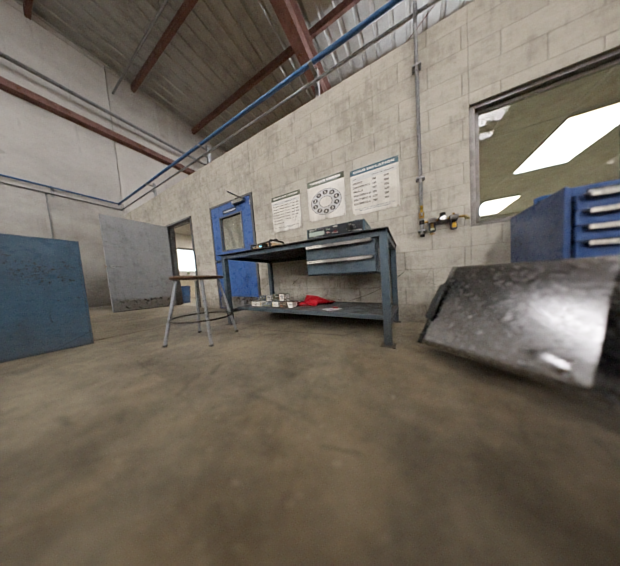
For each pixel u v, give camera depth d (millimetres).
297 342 1153
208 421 520
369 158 1598
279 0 2920
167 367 875
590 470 354
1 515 321
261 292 2401
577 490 323
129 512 317
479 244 1291
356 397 598
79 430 507
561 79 1088
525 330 602
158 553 267
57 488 361
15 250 1062
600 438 419
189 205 3048
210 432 481
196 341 1257
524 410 513
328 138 1764
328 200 1817
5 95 3209
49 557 268
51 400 650
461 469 365
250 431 479
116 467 398
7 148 3209
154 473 382
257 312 2356
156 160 5117
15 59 3304
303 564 251
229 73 4487
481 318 719
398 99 1452
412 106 1411
